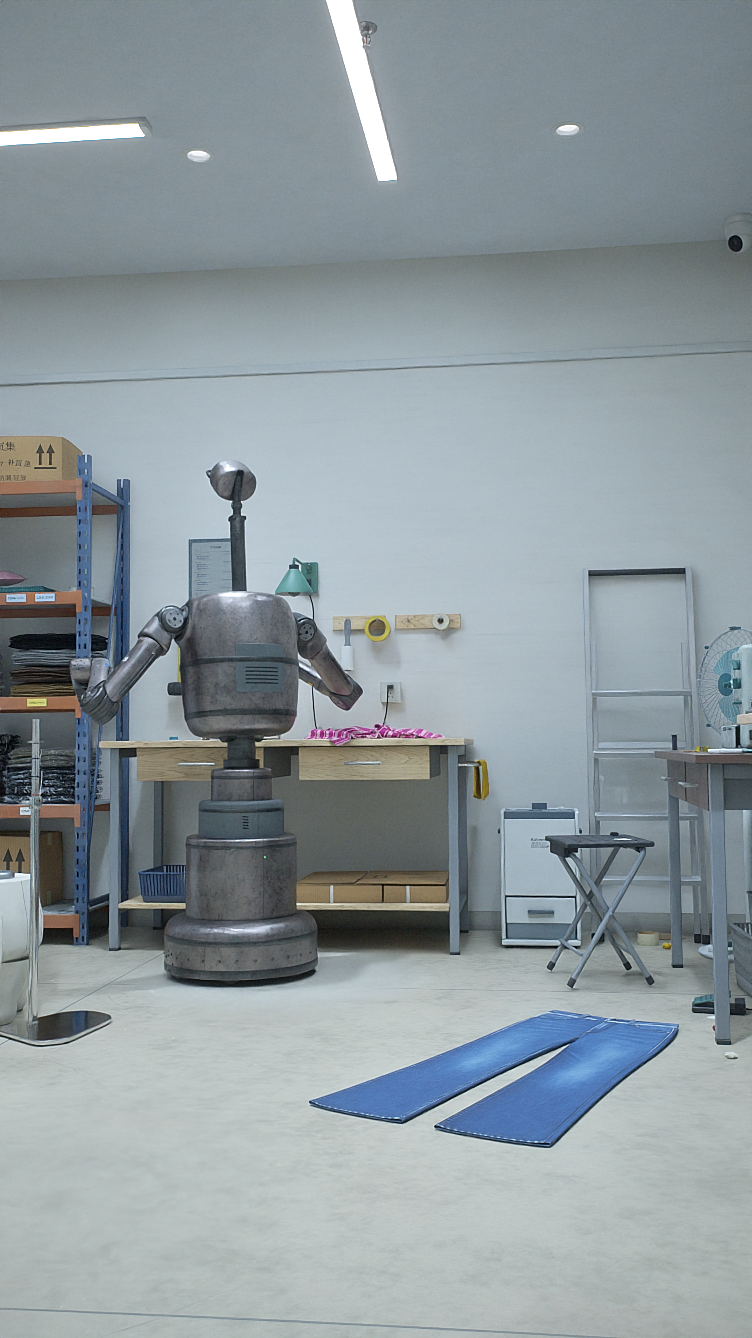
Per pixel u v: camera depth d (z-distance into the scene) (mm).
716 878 3283
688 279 5293
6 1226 2077
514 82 4018
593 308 5336
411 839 5307
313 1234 2025
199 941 4073
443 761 5309
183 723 5460
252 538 5468
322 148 4445
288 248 5329
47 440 5213
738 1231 2031
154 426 5552
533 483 5327
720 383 5252
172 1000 3867
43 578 5578
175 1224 2074
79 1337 1689
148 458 5548
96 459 5578
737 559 5203
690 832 4967
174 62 3889
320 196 4829
